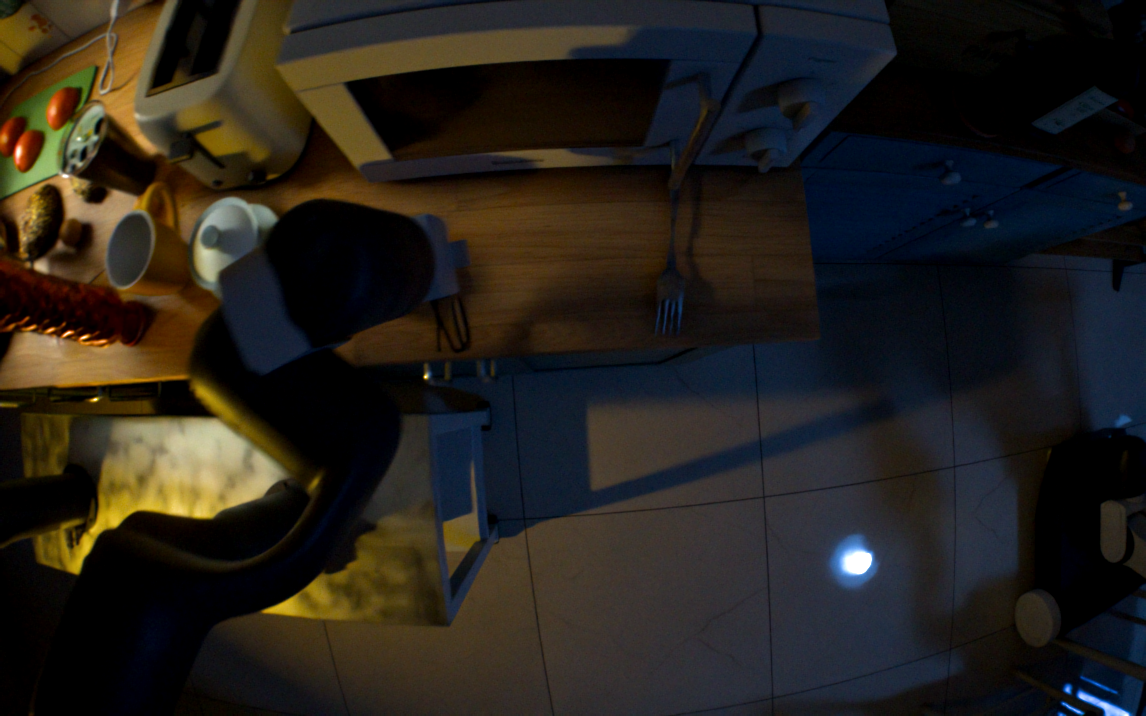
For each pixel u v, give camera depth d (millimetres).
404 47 327
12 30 323
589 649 1376
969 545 1600
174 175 508
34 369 433
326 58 313
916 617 1551
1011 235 1240
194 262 455
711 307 622
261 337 242
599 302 600
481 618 1332
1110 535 1397
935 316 1628
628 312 605
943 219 1106
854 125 644
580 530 1399
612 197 611
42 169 437
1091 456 1501
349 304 251
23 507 408
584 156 566
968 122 643
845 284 1579
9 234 421
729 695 1431
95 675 136
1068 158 714
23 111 418
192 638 195
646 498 1436
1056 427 1698
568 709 1349
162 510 634
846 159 780
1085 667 1685
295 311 244
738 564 1465
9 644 811
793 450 1515
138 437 634
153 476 635
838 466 1535
